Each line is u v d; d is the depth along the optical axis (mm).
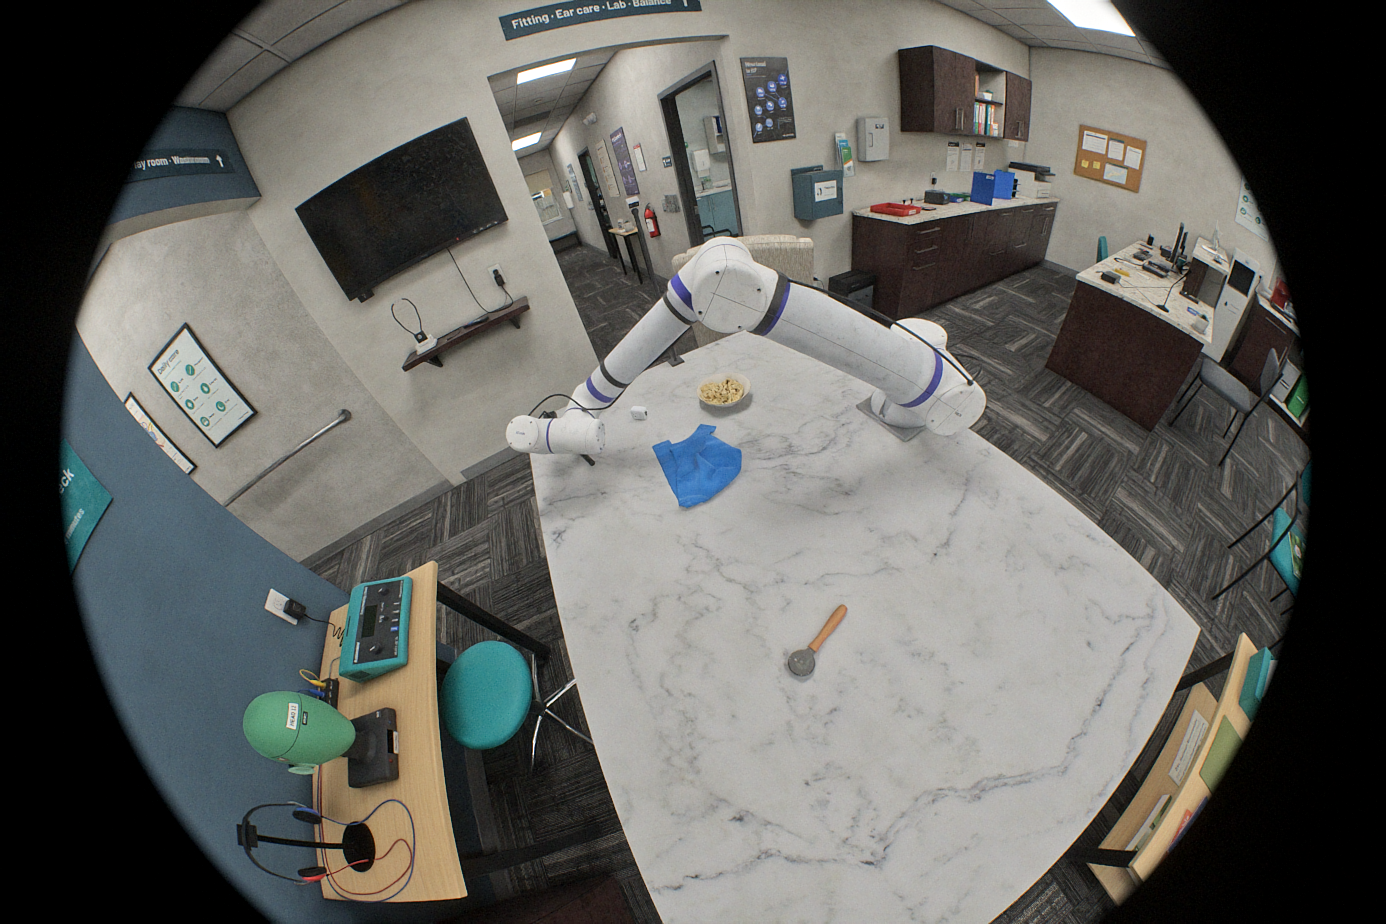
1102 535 592
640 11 1126
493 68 1094
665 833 458
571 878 780
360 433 1865
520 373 2168
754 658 659
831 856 381
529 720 1223
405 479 2199
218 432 1314
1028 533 669
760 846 419
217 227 820
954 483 821
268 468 1574
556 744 1143
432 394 1972
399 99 994
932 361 671
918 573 693
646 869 415
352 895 284
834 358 675
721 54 1483
